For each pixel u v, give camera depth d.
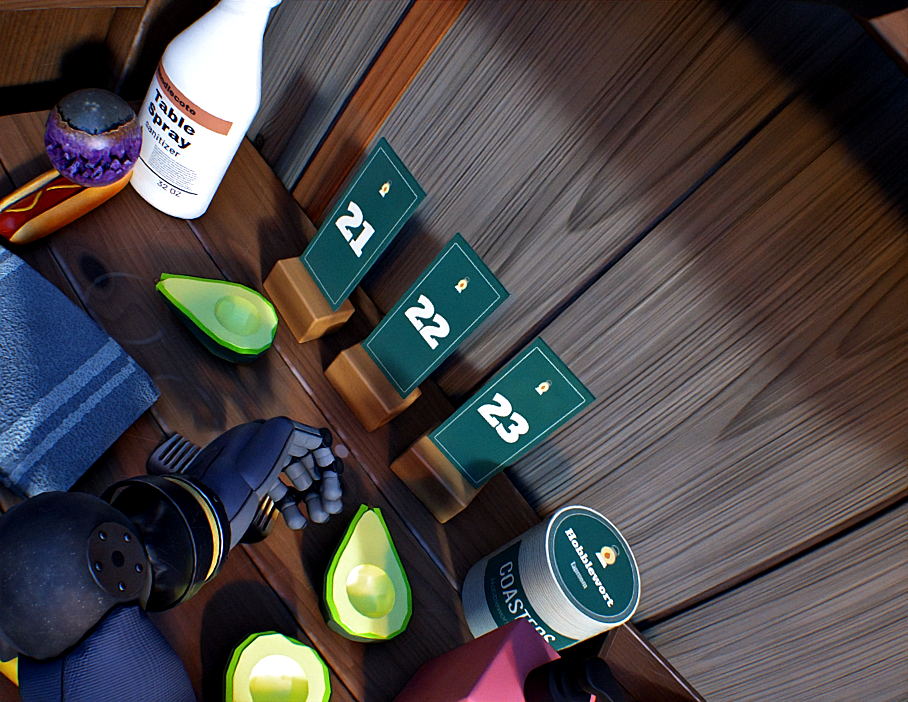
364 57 0.700
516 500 0.697
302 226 0.740
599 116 0.587
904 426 0.519
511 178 0.652
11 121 0.587
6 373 0.443
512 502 0.692
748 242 0.550
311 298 0.635
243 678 0.417
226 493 0.360
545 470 0.732
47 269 0.534
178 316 0.554
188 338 0.580
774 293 0.550
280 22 0.747
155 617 0.440
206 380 0.568
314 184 0.782
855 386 0.534
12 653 0.327
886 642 0.574
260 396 0.591
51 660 0.255
